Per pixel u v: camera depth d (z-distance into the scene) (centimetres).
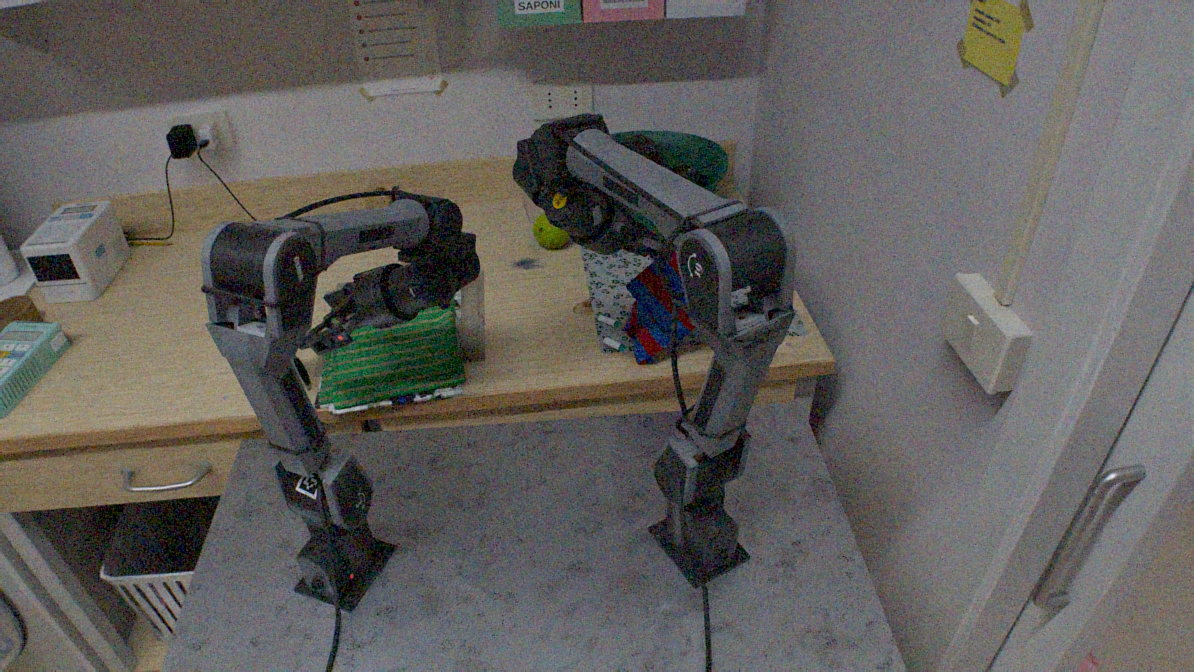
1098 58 60.6
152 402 113.1
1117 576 72.6
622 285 134.0
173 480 117.5
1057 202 68.6
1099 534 74.7
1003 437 79.2
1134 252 58.3
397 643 83.1
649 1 126.9
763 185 156.7
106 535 159.5
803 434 106.8
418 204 87.5
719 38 146.4
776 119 144.5
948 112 85.5
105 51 132.7
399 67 142.4
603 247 93.8
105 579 141.9
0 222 149.5
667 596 87.2
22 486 114.6
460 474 102.6
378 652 82.2
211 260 65.6
